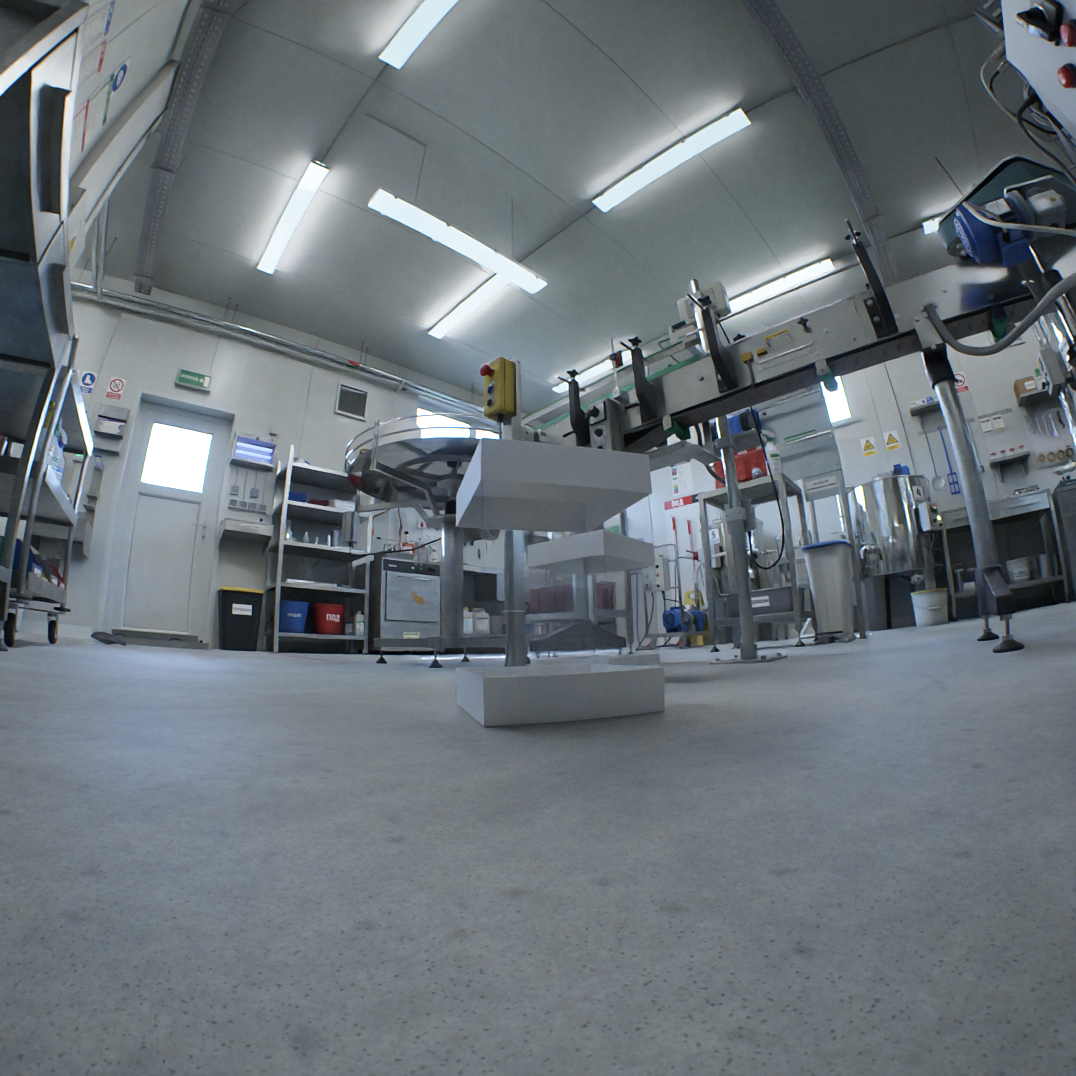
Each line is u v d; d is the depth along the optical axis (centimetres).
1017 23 13.9
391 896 12.0
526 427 164.2
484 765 29.4
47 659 72.2
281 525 355.9
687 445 126.0
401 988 7.6
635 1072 5.0
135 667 86.7
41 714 26.5
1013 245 51.0
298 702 57.7
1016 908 5.8
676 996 7.1
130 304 306.0
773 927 9.1
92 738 24.0
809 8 132.6
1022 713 21.5
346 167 258.5
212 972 6.7
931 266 313.2
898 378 385.2
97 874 9.0
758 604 229.3
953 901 7.4
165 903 8.9
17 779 13.2
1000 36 22.7
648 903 11.5
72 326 88.5
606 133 244.6
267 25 143.0
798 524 456.0
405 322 441.4
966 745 19.4
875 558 332.7
